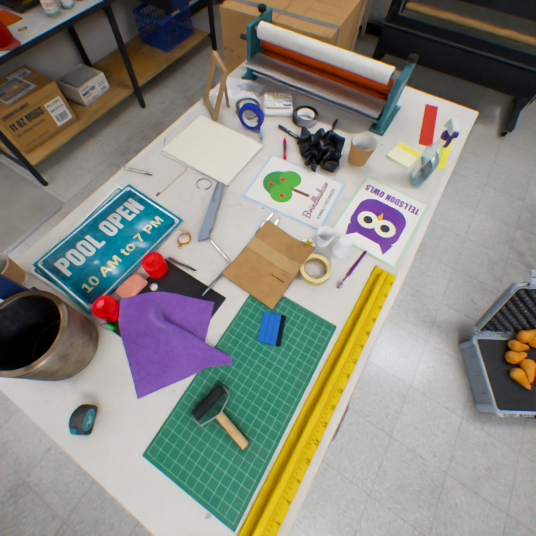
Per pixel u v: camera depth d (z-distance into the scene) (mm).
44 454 1530
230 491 740
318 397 836
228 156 1253
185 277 1005
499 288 1971
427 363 1750
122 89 2631
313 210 1137
